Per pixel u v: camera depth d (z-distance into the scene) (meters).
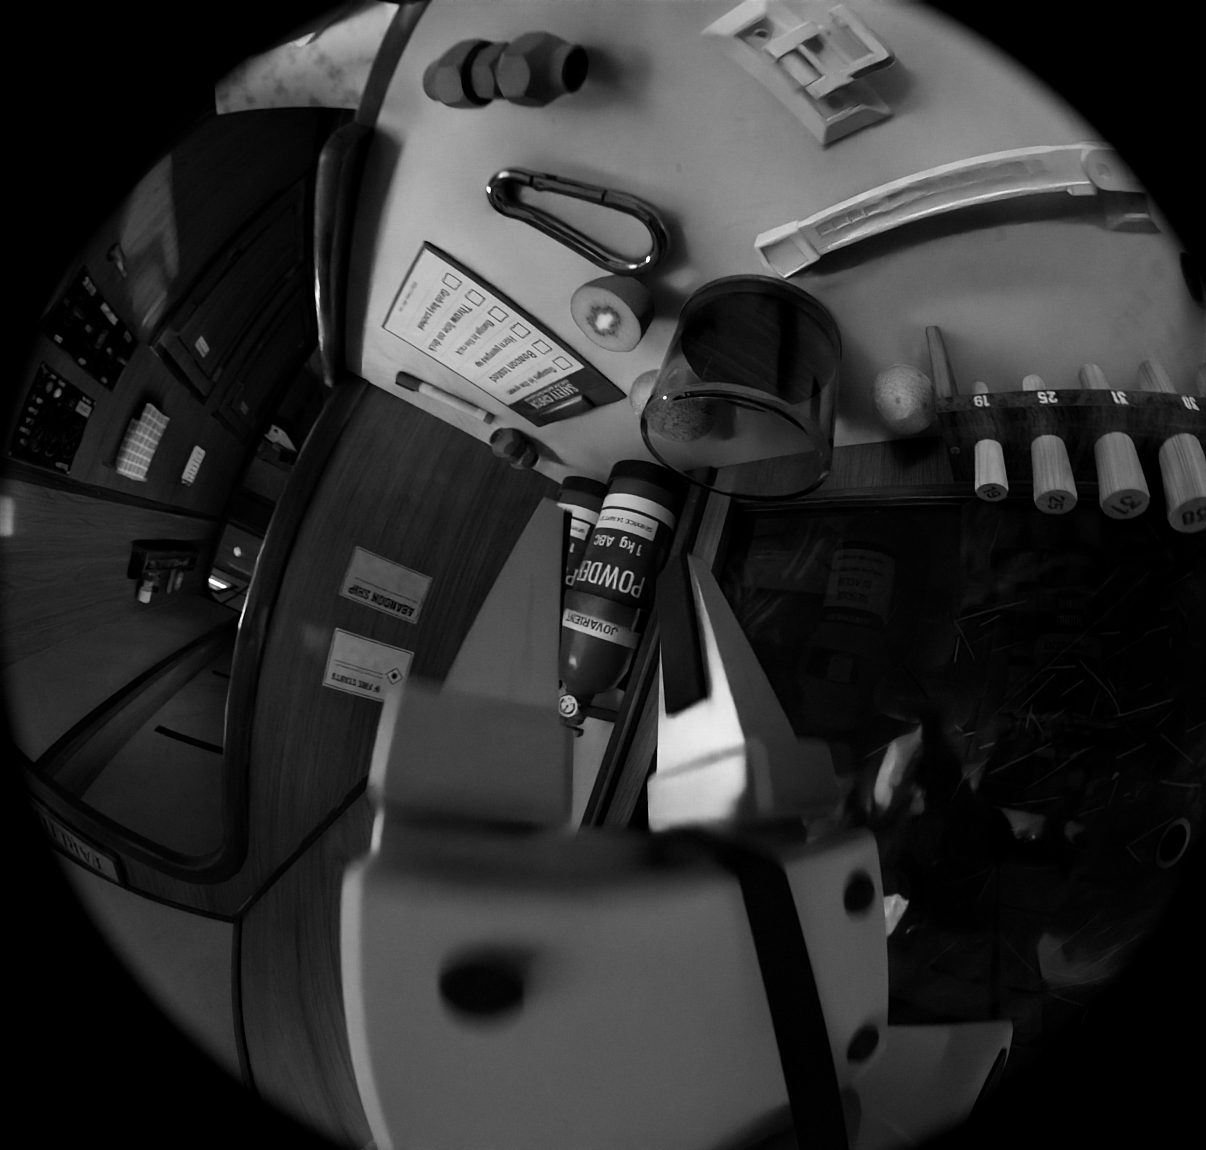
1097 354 0.084
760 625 0.464
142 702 0.460
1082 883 0.069
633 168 0.126
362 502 0.446
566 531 0.068
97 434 0.266
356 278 0.227
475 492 0.549
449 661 0.537
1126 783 0.134
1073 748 0.244
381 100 0.067
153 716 0.519
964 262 0.103
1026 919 0.186
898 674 0.485
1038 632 0.214
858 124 0.064
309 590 0.406
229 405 0.983
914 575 0.410
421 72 0.056
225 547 2.467
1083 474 0.108
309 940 0.215
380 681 0.471
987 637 0.390
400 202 0.151
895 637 0.503
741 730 0.054
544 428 0.455
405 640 0.495
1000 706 0.351
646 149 0.113
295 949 0.200
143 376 0.381
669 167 0.121
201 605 1.212
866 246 0.127
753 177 0.115
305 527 0.398
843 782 0.335
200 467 0.972
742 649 0.068
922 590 0.484
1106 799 0.167
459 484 0.532
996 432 0.129
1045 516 0.193
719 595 0.077
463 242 0.191
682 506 0.442
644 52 0.057
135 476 0.487
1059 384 0.122
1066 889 0.157
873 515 0.325
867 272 0.142
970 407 0.128
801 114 0.071
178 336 0.451
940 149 0.056
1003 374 0.148
